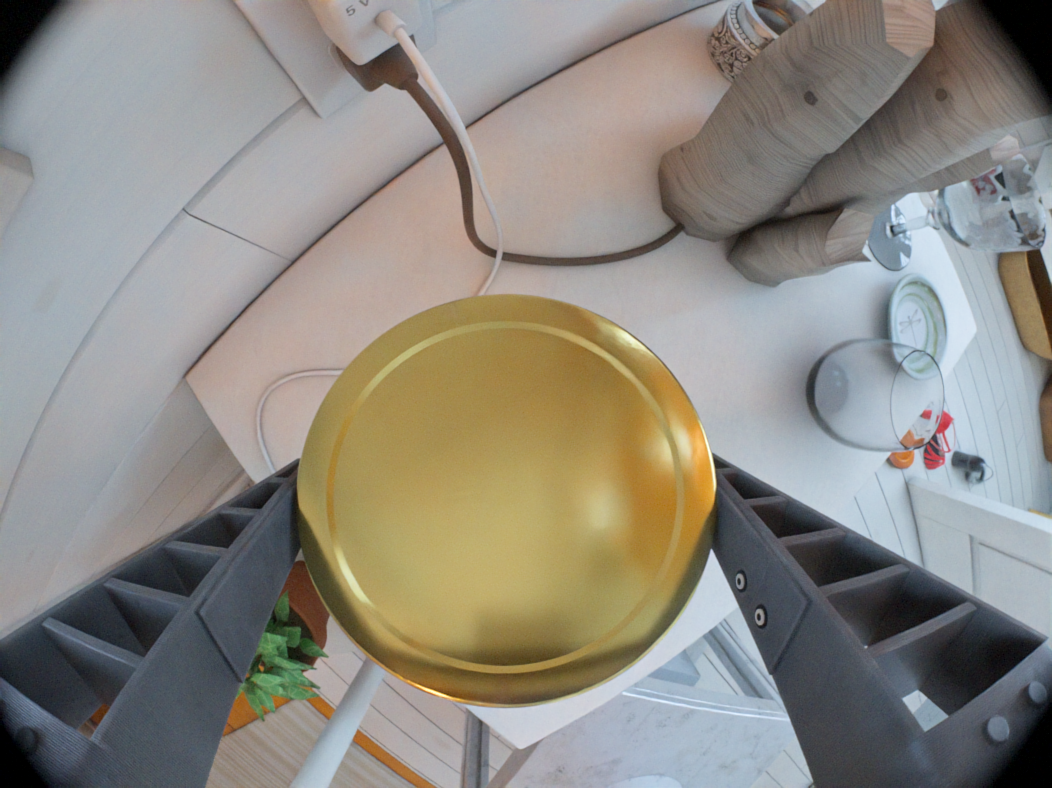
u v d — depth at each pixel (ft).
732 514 0.258
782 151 0.584
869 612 0.181
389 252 0.990
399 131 0.822
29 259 0.331
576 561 0.267
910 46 0.268
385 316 1.002
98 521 1.169
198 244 0.651
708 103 0.986
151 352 0.786
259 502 0.283
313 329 0.997
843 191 0.617
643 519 0.275
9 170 0.198
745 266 0.983
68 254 0.396
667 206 0.975
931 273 1.052
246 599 0.209
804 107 0.452
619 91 0.976
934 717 3.547
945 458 2.961
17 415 0.482
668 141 0.992
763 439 1.065
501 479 0.284
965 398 3.095
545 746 1.481
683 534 0.270
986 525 2.148
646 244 1.000
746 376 1.049
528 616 0.257
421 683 0.241
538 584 0.263
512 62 0.824
